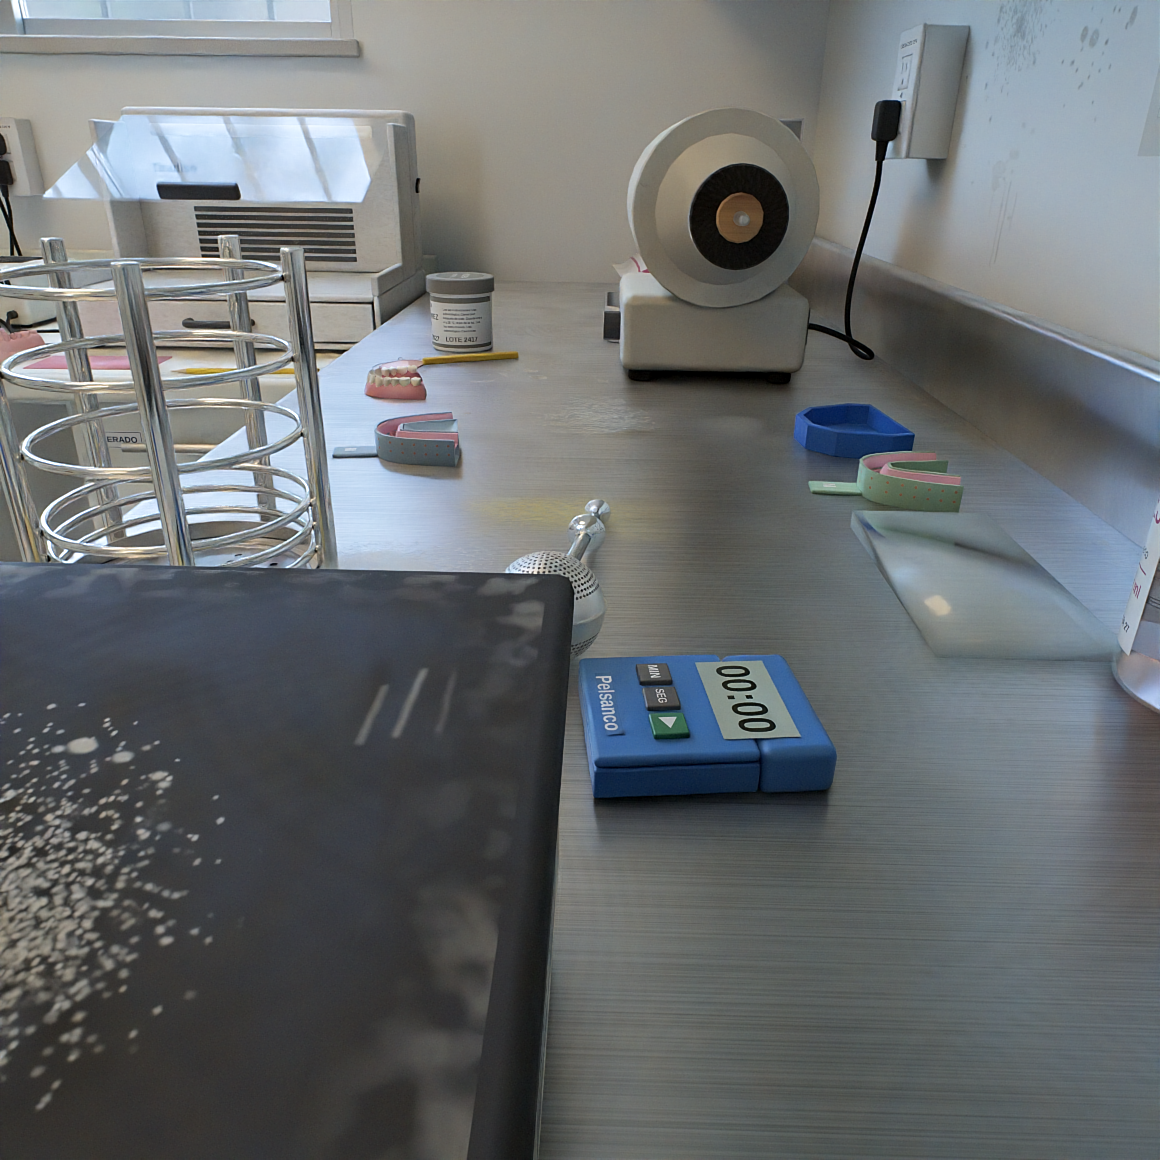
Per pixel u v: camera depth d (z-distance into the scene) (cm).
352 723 15.6
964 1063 20.9
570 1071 20.6
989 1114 19.8
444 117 143.9
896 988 22.7
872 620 41.0
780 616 41.3
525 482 57.9
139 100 143.9
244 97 143.4
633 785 28.8
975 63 81.5
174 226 136.7
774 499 55.6
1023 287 71.2
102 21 146.0
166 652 17.7
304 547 43.4
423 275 144.4
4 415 32.9
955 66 84.3
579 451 64.2
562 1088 20.2
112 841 12.8
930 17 93.2
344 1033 10.1
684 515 52.9
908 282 87.8
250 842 12.8
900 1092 20.2
